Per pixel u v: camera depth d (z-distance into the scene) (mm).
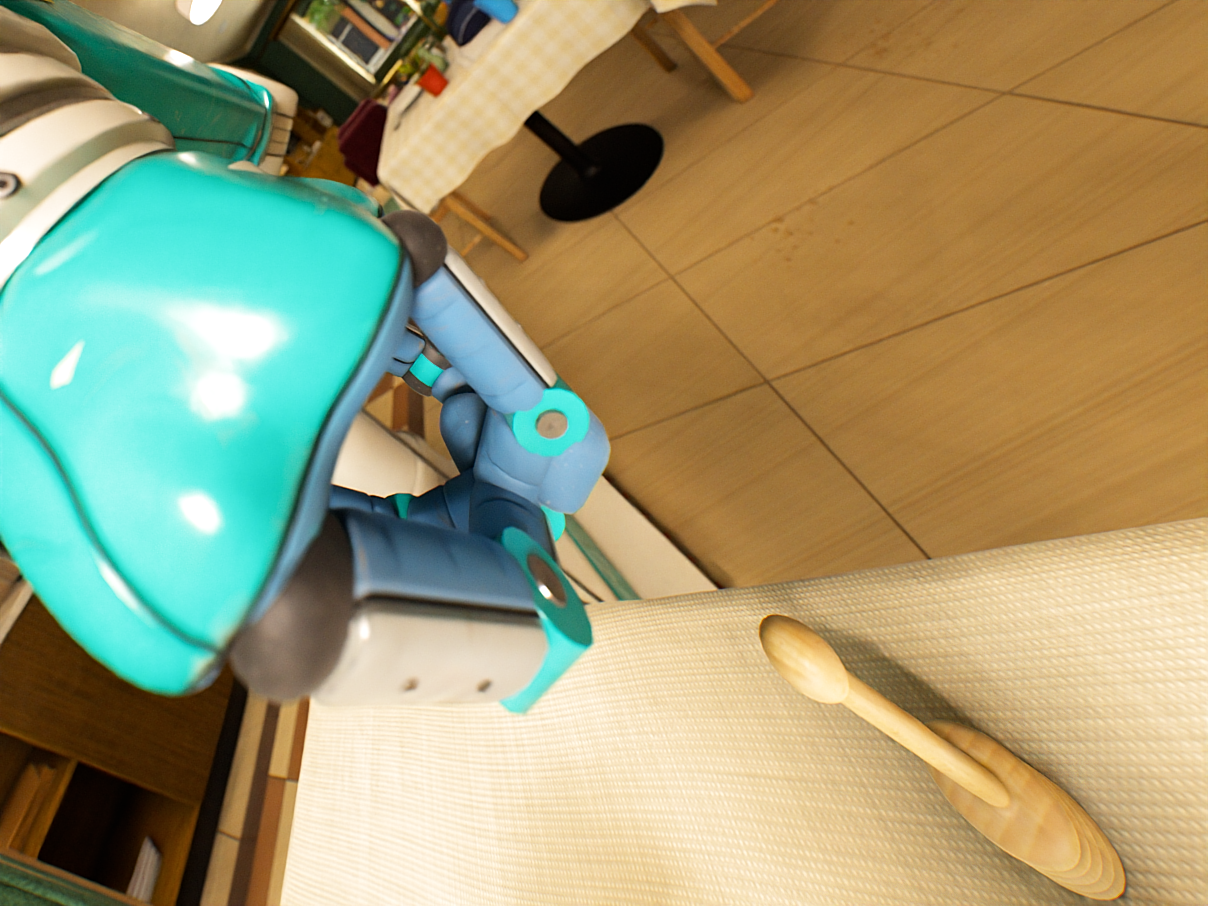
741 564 622
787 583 149
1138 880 87
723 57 1282
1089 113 603
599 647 179
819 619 138
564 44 933
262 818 1033
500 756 186
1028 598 112
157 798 1245
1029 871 95
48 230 51
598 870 145
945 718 112
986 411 526
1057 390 495
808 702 130
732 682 145
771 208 894
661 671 160
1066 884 89
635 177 1273
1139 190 530
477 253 1807
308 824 238
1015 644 110
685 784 140
